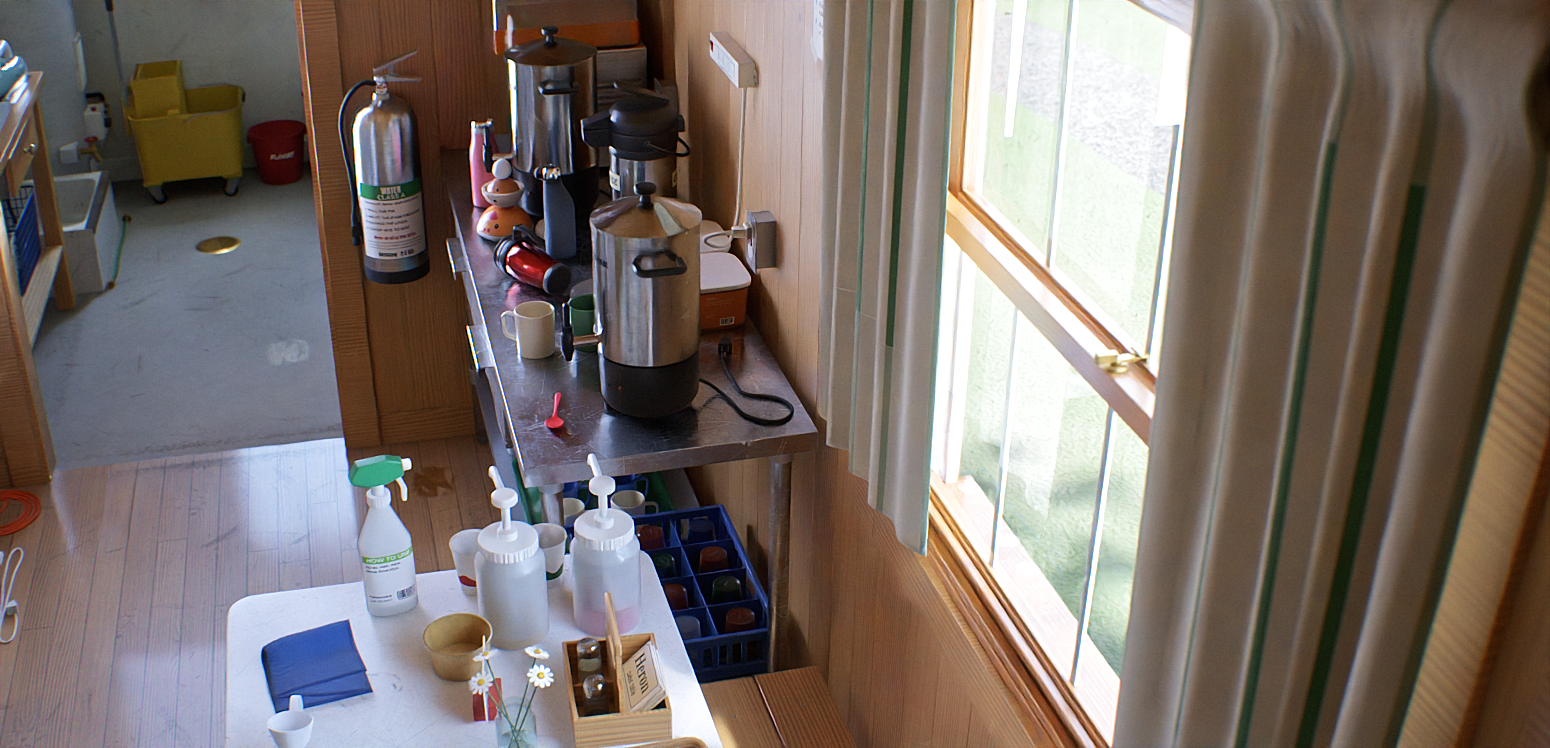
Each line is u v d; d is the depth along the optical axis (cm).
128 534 422.0
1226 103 132.7
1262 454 135.9
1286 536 130.7
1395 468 117.3
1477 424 105.1
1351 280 119.3
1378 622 116.2
